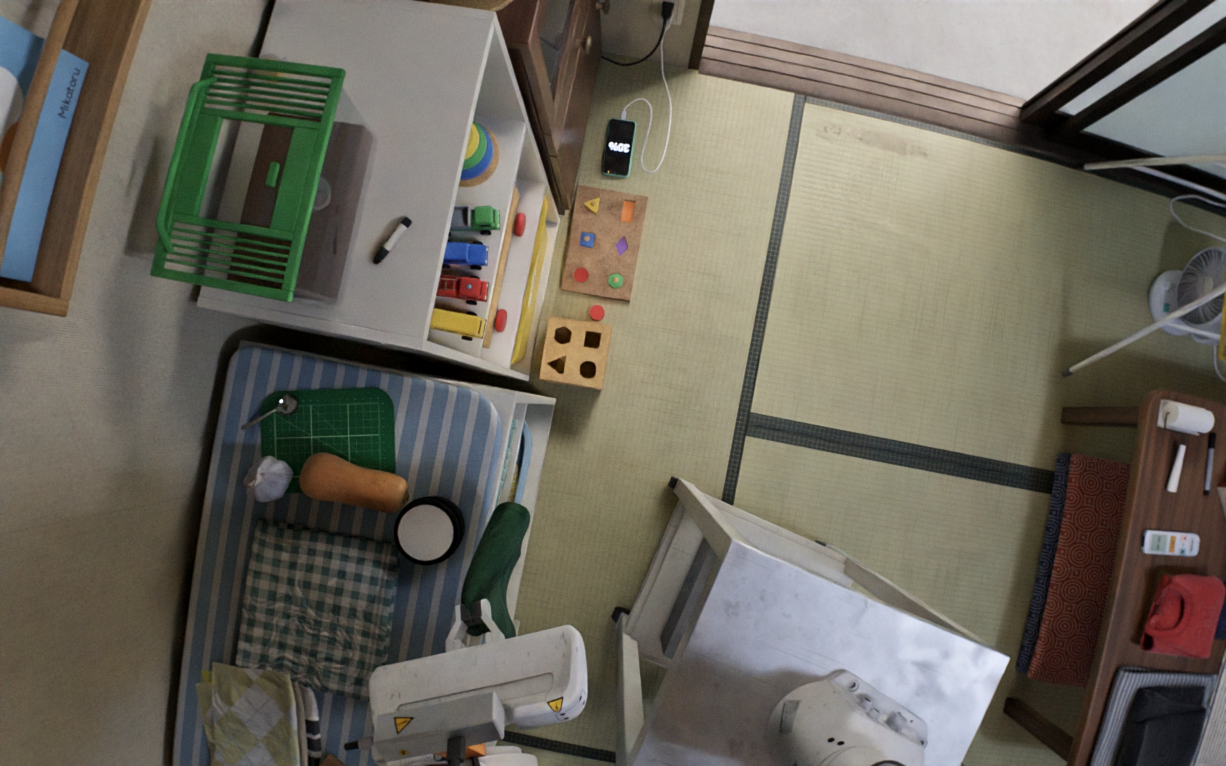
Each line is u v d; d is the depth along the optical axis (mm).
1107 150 1587
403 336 741
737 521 1388
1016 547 1600
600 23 1464
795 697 815
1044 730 1408
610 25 1519
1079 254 1627
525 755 517
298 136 604
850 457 1610
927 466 1609
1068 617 1486
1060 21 1650
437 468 815
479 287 992
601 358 1493
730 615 832
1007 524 1603
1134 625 1247
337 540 804
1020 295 1623
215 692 796
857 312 1623
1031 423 1611
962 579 1598
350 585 802
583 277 1623
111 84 476
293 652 798
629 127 1632
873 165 1636
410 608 809
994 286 1624
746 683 828
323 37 754
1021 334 1620
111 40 477
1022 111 1637
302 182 602
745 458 1611
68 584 619
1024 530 1602
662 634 1367
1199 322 1512
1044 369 1616
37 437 555
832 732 725
